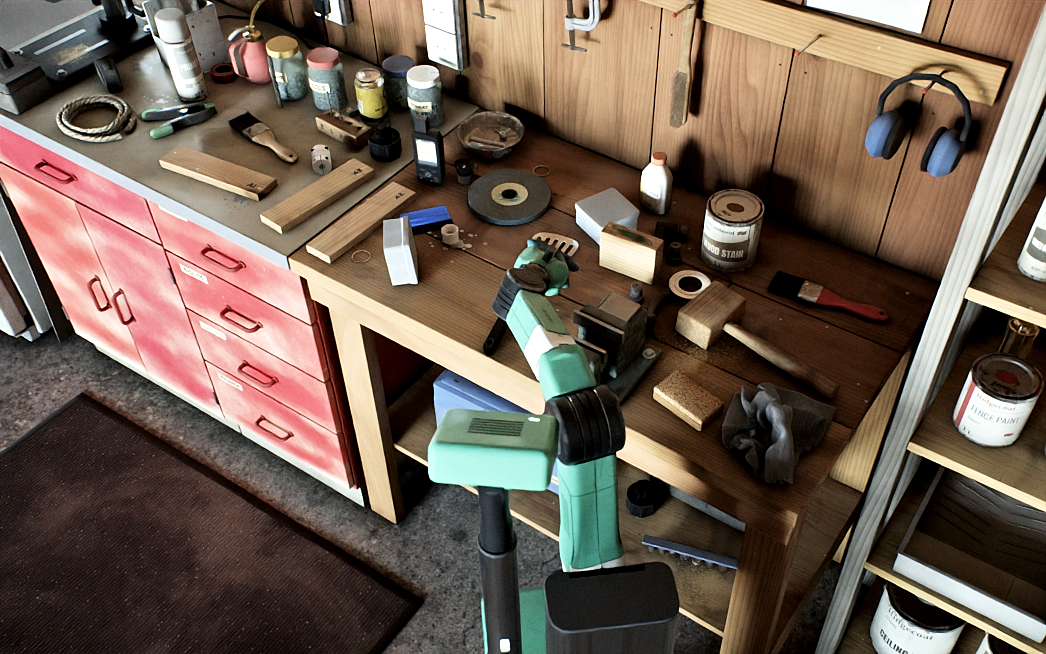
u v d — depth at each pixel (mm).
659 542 2365
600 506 1574
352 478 2732
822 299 2023
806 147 2061
